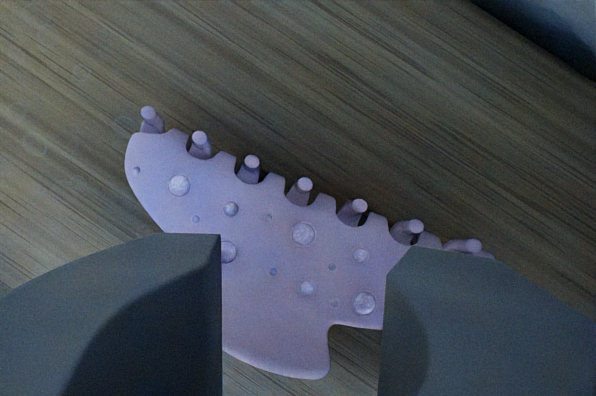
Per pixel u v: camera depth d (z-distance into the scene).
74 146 0.218
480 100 0.206
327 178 0.211
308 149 0.211
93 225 0.219
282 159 0.212
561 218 0.205
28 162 0.220
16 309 0.086
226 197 0.189
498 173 0.206
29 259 0.222
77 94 0.218
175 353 0.102
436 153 0.208
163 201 0.190
